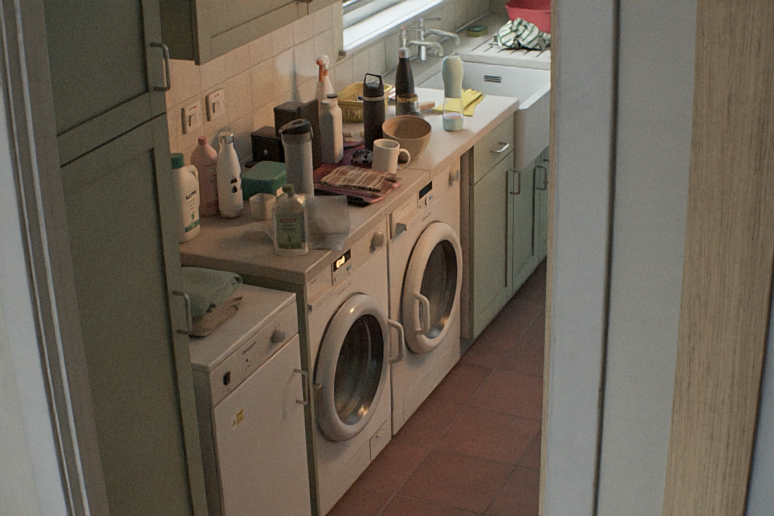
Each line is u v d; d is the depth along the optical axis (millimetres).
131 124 2649
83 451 2319
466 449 4328
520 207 5139
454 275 4589
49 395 2231
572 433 1798
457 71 4454
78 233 2551
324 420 3788
